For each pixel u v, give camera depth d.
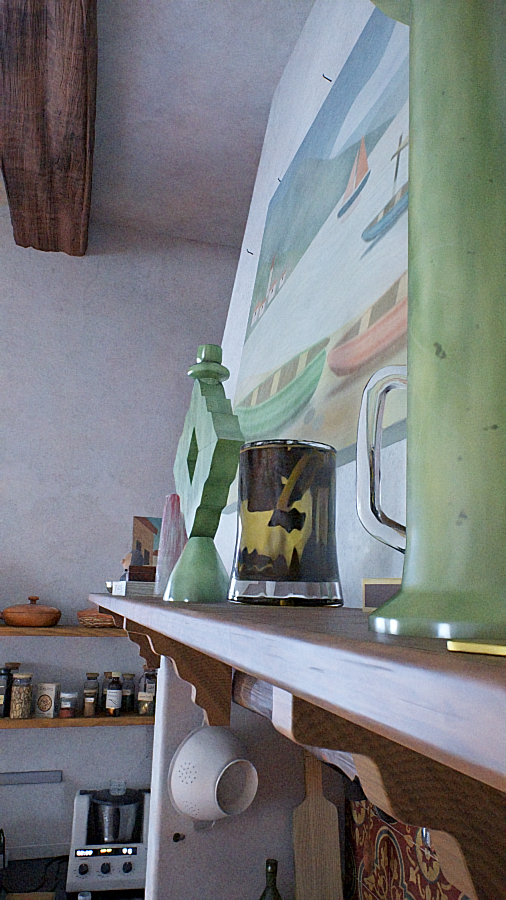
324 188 1.078
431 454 0.227
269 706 0.859
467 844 0.291
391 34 0.910
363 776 0.304
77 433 2.882
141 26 1.860
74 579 2.771
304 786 1.949
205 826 1.760
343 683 0.182
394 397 0.644
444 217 0.241
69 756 2.646
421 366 0.238
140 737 2.739
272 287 1.300
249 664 0.271
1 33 1.704
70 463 2.851
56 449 2.843
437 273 0.239
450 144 0.245
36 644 2.683
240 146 2.407
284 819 1.914
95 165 2.591
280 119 1.867
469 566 0.210
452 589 0.210
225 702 1.021
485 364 0.223
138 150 2.470
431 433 0.229
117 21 1.846
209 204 2.853
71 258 3.014
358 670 0.174
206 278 3.199
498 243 0.232
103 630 2.560
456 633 0.197
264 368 1.214
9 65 1.815
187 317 3.134
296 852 1.870
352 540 0.747
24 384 2.851
